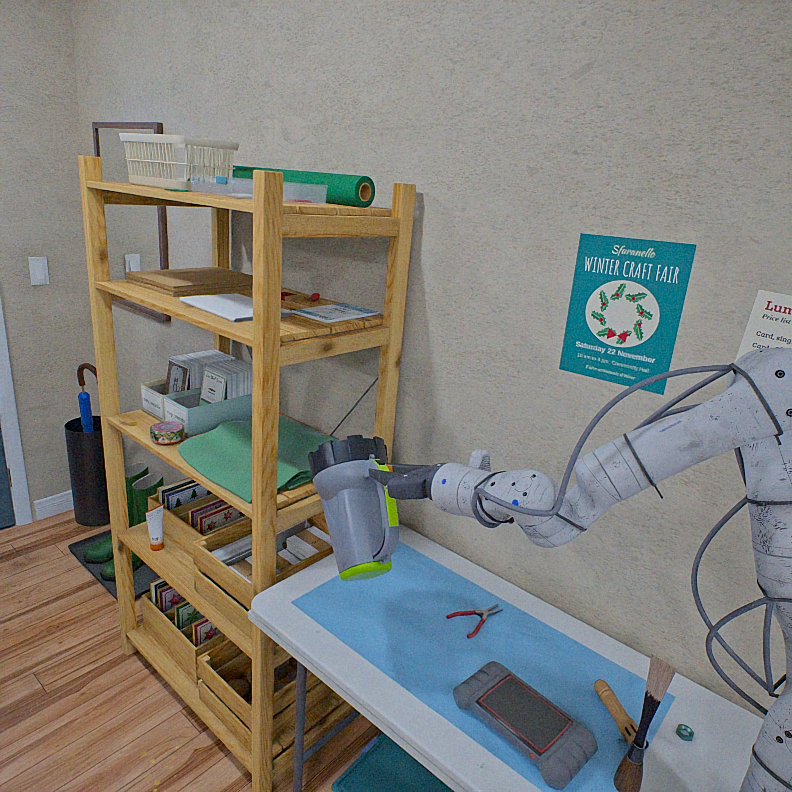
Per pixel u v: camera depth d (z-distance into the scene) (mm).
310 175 1399
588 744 970
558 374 1254
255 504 1297
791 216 933
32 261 2443
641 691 1133
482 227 1301
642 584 1226
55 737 1735
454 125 1295
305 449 1593
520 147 1206
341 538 1042
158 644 1978
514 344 1309
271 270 1126
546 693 1110
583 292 1181
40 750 1693
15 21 2177
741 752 1022
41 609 2220
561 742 967
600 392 1201
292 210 1165
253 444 1253
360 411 1679
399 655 1169
